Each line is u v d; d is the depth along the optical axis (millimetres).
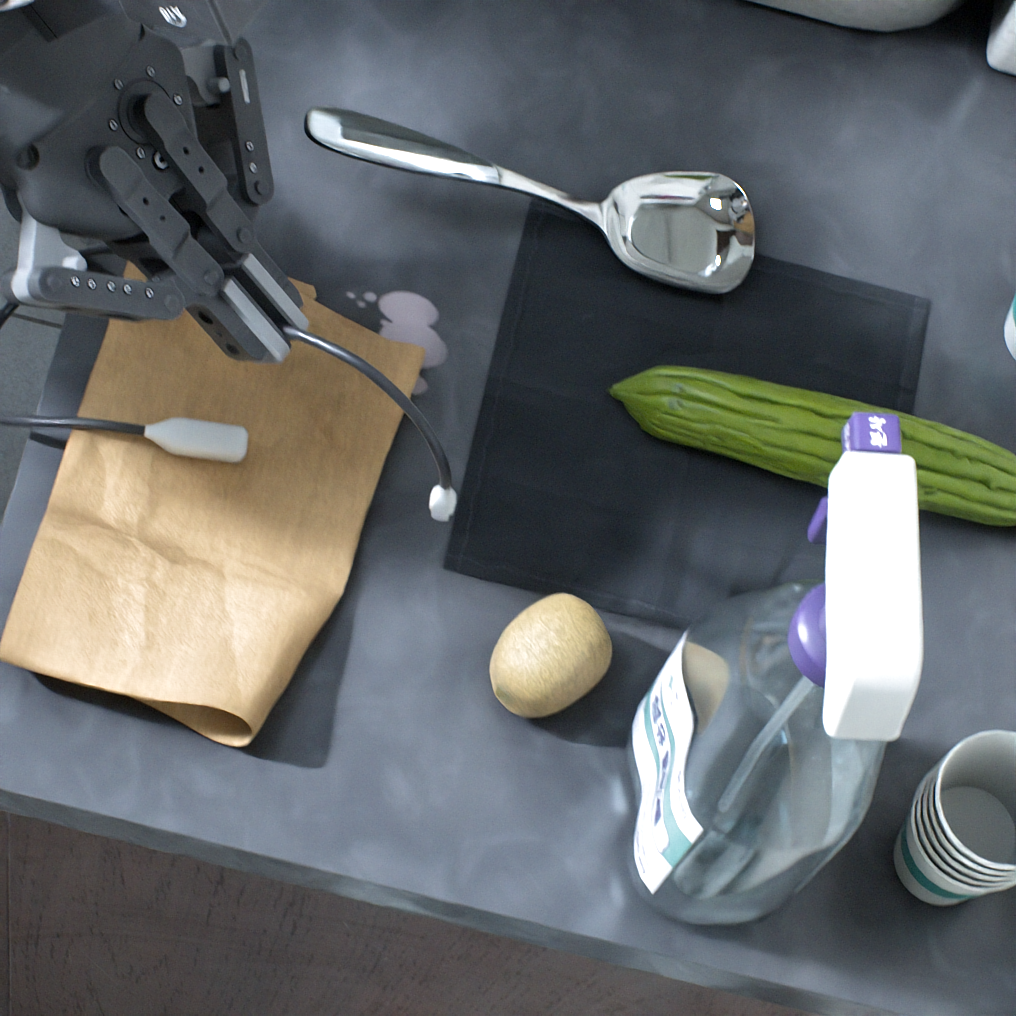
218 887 1211
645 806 1126
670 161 1275
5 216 2035
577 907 1147
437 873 1144
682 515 1214
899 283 1270
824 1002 1158
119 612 1132
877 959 1157
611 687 1183
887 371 1252
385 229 1243
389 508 1197
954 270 1276
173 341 1185
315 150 1251
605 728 1176
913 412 1248
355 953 1262
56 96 970
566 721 1174
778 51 1304
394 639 1176
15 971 1432
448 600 1186
